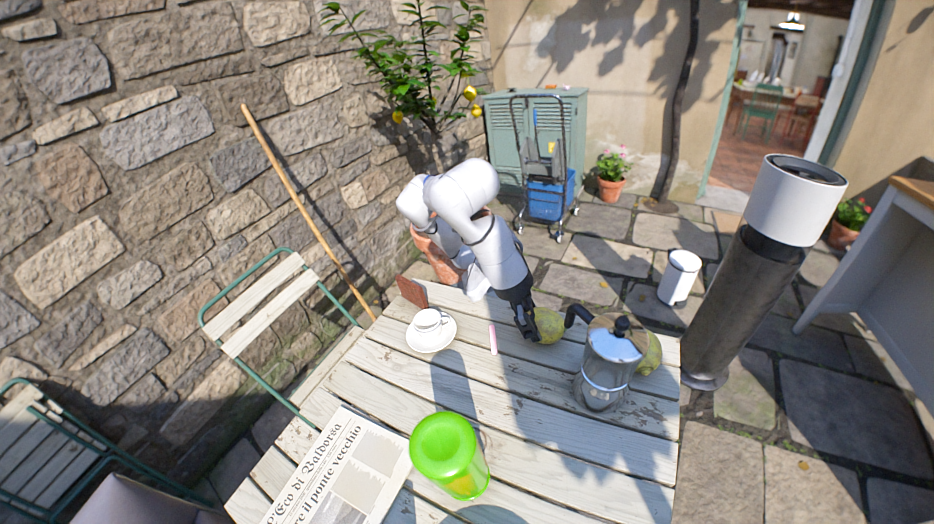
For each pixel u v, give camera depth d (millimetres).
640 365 477
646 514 336
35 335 503
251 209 1095
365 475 433
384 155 1667
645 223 2132
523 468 422
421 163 1971
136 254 756
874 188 1329
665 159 2185
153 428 861
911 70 841
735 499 759
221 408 1130
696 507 781
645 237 1995
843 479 659
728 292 851
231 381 1151
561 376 537
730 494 776
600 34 1839
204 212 940
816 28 3993
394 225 1906
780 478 754
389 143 1678
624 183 2302
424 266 2097
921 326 643
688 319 1398
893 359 753
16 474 399
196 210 909
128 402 769
